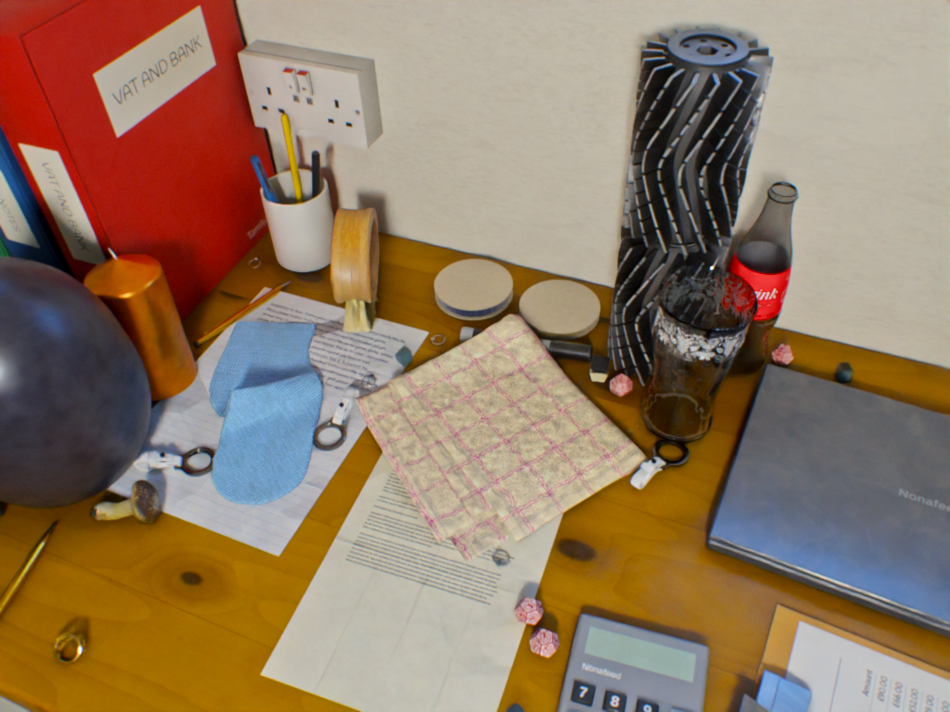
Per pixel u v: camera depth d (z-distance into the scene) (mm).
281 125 925
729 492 706
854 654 619
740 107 609
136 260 761
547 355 832
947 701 592
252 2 874
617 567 681
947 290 780
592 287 934
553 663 624
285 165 1017
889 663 613
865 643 625
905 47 655
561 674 618
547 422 773
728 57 604
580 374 838
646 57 635
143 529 720
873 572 648
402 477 741
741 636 635
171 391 822
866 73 680
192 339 891
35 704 616
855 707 591
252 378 841
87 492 707
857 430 750
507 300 920
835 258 804
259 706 608
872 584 641
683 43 630
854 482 709
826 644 625
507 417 778
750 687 607
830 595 657
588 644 621
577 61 773
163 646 643
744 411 797
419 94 868
